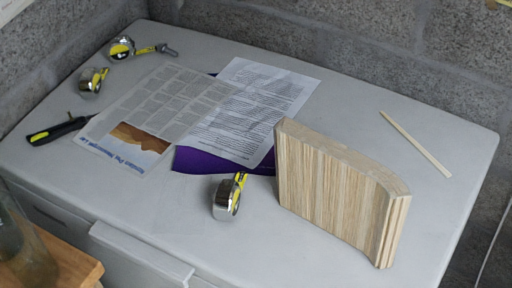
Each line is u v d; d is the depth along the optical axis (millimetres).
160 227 877
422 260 851
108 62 1112
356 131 993
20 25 916
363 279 832
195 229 875
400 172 943
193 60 1104
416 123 1008
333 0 1018
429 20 951
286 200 877
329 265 844
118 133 988
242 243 862
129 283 1139
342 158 713
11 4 855
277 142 768
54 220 1062
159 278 1007
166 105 1024
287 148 765
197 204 901
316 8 1056
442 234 877
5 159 964
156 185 922
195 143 964
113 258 1055
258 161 948
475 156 969
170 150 965
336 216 825
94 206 900
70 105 1039
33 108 1086
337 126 998
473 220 1370
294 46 1180
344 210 799
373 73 1139
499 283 1527
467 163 959
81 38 1111
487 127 1102
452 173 945
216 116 1007
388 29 1019
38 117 1024
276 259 848
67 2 1003
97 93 1040
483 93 1034
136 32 1172
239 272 836
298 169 788
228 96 1037
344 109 1023
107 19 1155
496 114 1060
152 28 1178
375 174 701
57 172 941
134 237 888
